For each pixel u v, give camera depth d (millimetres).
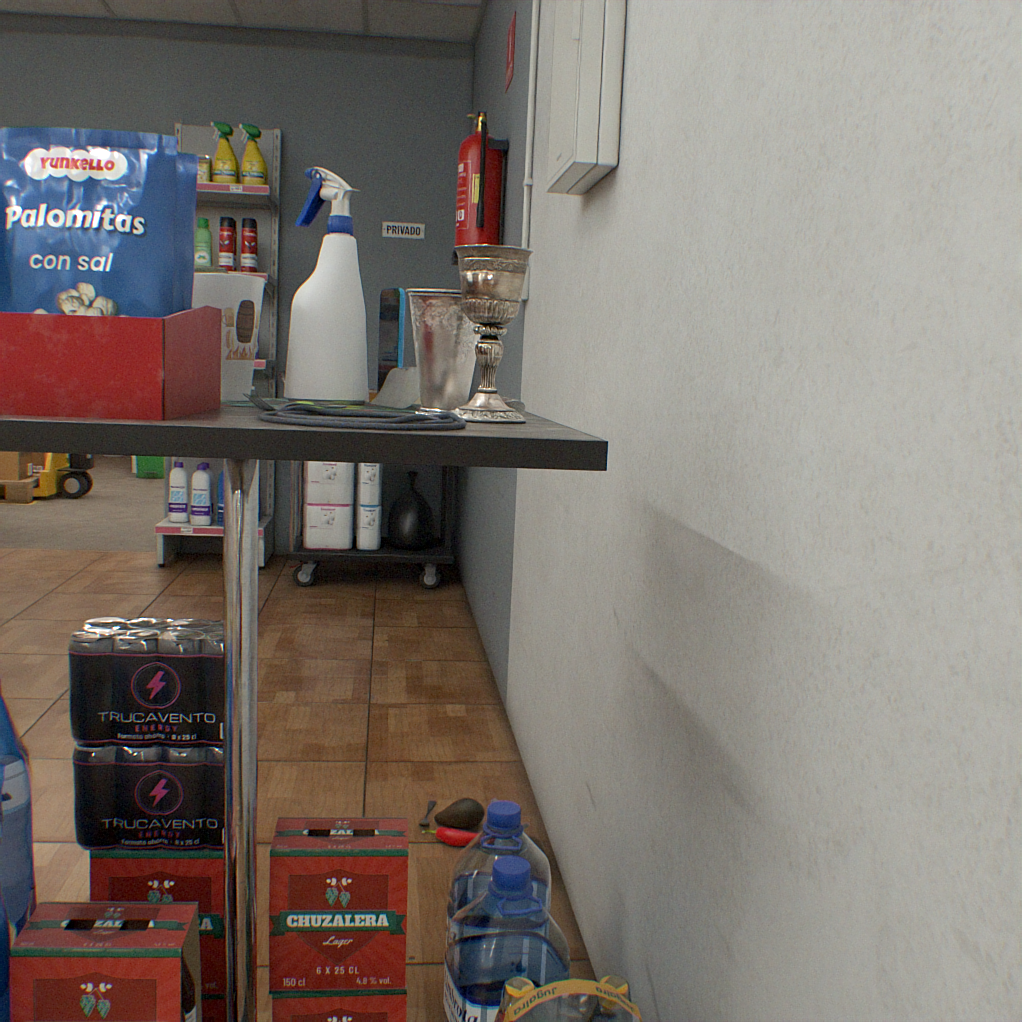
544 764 2283
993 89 627
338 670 3330
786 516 949
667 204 1390
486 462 843
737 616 1072
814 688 875
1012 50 607
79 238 905
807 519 901
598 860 1701
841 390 839
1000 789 603
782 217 976
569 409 2100
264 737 2708
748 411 1057
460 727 2858
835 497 845
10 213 907
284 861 1260
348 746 2676
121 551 5115
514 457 845
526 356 2778
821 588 867
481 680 3296
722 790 1100
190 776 1219
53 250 907
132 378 846
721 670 1117
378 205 5033
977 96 645
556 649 2172
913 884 698
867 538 786
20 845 1167
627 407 1593
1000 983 593
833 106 864
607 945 1614
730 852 1068
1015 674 593
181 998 1097
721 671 1117
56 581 4388
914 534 716
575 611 1972
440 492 5275
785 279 965
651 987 1350
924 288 709
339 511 4511
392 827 1336
